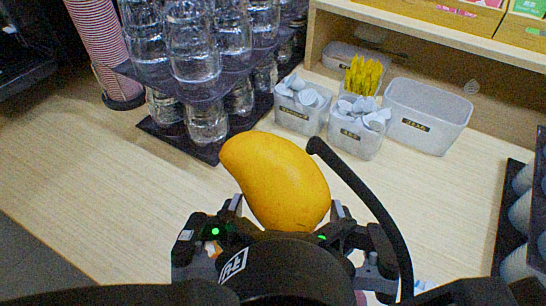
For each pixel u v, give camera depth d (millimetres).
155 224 558
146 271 505
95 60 660
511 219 575
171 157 655
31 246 1378
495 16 603
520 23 590
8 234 1410
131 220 561
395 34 1001
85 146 667
